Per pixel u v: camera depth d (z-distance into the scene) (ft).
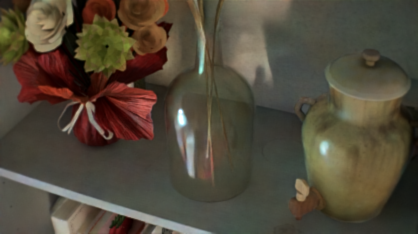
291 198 2.789
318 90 3.522
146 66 3.019
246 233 2.801
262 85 3.658
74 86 3.305
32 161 3.269
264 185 3.090
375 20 3.138
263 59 3.554
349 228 2.811
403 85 2.468
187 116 3.630
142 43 2.861
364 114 2.495
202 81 3.819
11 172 3.190
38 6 2.870
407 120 2.609
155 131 3.503
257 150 3.340
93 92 3.103
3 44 3.031
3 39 3.042
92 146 3.384
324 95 2.775
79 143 3.409
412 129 2.596
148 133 3.036
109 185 3.099
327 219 2.868
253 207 2.952
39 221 4.050
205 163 3.249
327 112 2.633
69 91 2.943
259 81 3.651
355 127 2.532
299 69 3.495
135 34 2.855
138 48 2.886
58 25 2.818
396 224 2.821
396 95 2.432
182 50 3.747
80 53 2.804
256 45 3.520
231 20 3.492
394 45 3.172
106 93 3.094
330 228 2.815
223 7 3.464
